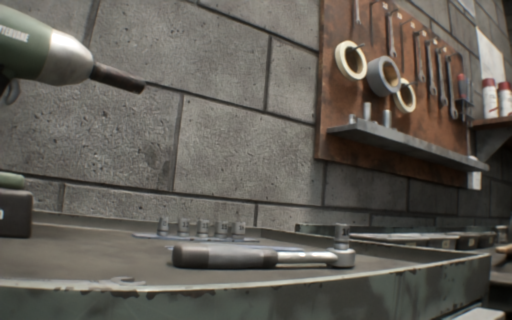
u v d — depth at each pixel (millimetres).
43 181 548
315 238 605
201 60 738
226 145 757
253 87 808
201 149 723
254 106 806
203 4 749
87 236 444
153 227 605
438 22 1398
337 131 870
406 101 1136
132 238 490
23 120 535
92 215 591
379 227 994
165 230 533
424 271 270
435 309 280
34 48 353
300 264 395
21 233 335
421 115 1187
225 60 771
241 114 784
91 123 602
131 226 583
